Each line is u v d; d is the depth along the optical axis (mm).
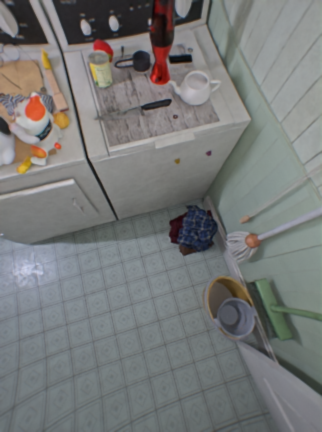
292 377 973
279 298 1117
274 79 789
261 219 1086
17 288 1572
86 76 992
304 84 692
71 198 1068
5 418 1379
